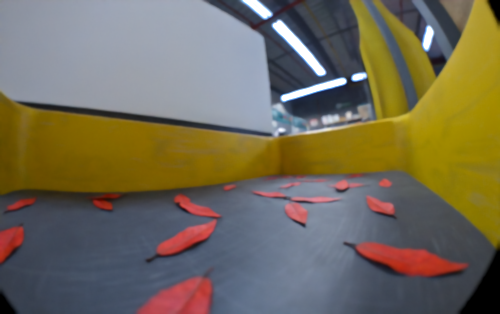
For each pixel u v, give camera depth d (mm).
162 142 377
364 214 118
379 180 247
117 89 389
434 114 138
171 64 519
